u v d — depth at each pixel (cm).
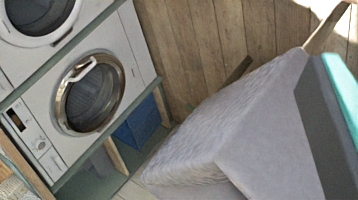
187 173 145.2
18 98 208.6
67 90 223.3
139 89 274.3
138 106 282.7
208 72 246.8
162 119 309.3
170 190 180.9
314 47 145.0
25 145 224.4
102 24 231.3
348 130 6.8
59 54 216.0
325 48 181.2
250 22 198.0
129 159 303.6
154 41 259.5
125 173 294.4
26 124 218.0
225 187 179.9
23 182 235.8
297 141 132.9
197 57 243.3
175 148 164.0
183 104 291.3
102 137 263.2
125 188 293.2
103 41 236.3
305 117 7.8
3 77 195.0
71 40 220.5
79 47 225.4
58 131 236.7
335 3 163.0
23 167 218.0
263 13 189.2
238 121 129.1
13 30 188.2
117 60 242.9
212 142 131.4
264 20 191.8
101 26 231.3
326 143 7.0
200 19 218.7
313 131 7.5
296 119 134.5
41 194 234.6
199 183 152.8
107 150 283.7
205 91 262.8
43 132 228.3
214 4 204.7
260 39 201.7
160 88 292.0
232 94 156.8
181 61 256.3
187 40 238.0
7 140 204.6
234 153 126.1
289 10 179.1
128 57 255.8
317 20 173.7
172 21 234.5
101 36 233.9
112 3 231.9
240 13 198.0
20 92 205.4
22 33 192.7
